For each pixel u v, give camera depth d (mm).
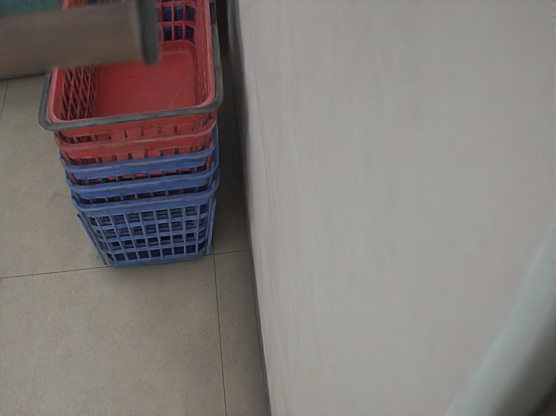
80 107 1157
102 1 1311
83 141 1153
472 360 197
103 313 1247
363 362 352
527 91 151
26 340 1201
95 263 1312
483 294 186
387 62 270
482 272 186
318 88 434
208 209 1205
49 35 305
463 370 205
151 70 1370
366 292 336
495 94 169
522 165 157
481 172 183
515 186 162
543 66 142
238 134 1449
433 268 230
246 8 994
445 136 210
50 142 1498
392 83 265
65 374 1168
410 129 246
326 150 421
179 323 1244
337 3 356
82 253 1324
